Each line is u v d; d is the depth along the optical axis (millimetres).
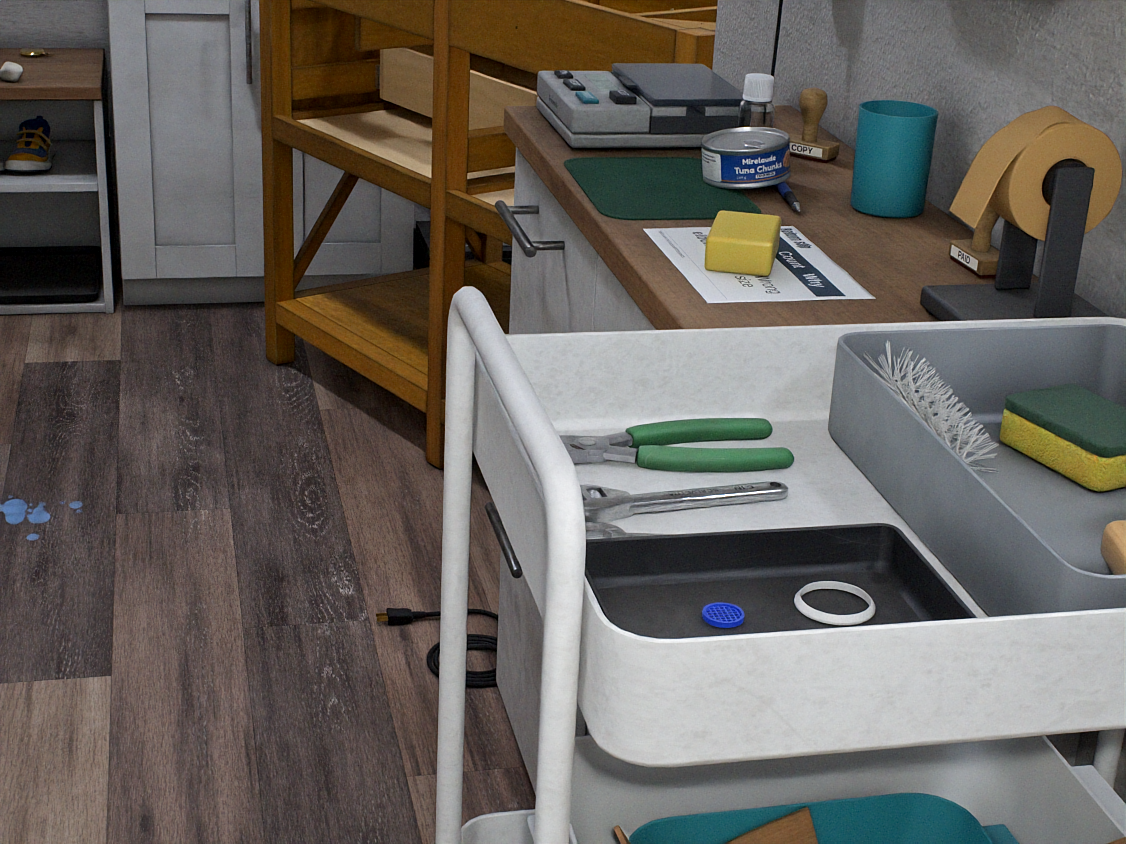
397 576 2742
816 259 1502
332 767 2259
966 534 981
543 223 1874
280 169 3389
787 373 1203
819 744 832
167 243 3729
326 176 3746
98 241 4083
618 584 972
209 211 3722
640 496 1064
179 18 3556
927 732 843
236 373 3491
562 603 820
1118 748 1324
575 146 1802
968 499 976
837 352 1160
